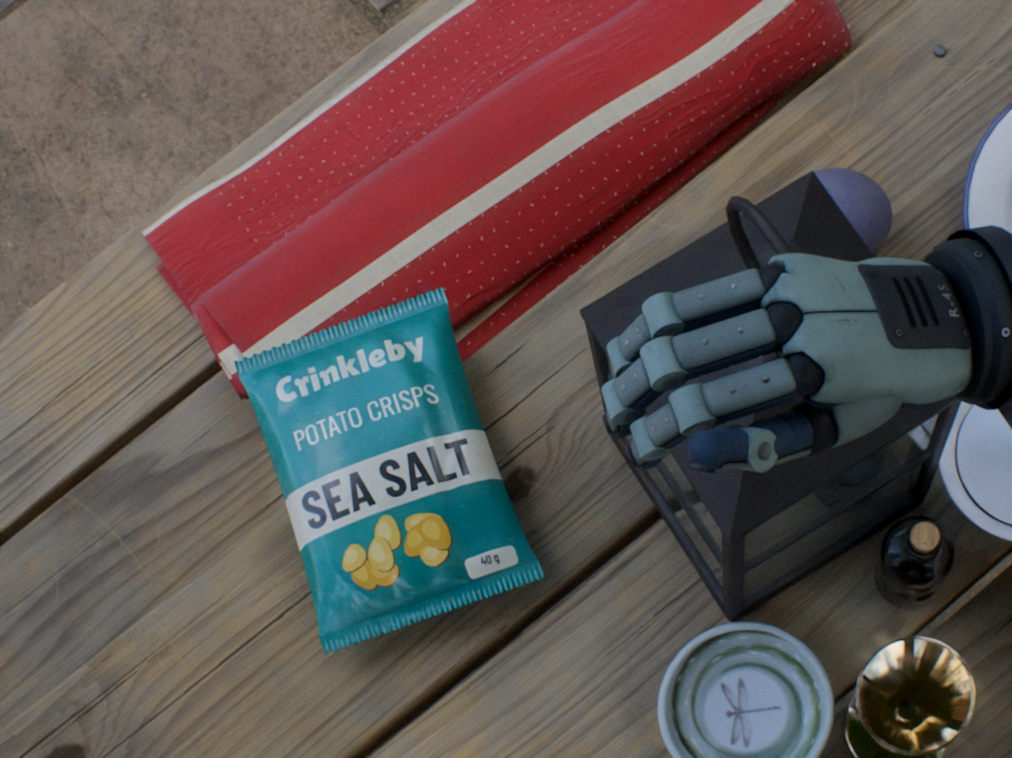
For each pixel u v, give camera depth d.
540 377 1.159
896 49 1.198
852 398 0.652
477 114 1.494
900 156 1.176
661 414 0.648
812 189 0.939
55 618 1.461
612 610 1.112
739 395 0.638
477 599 1.100
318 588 1.106
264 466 1.479
